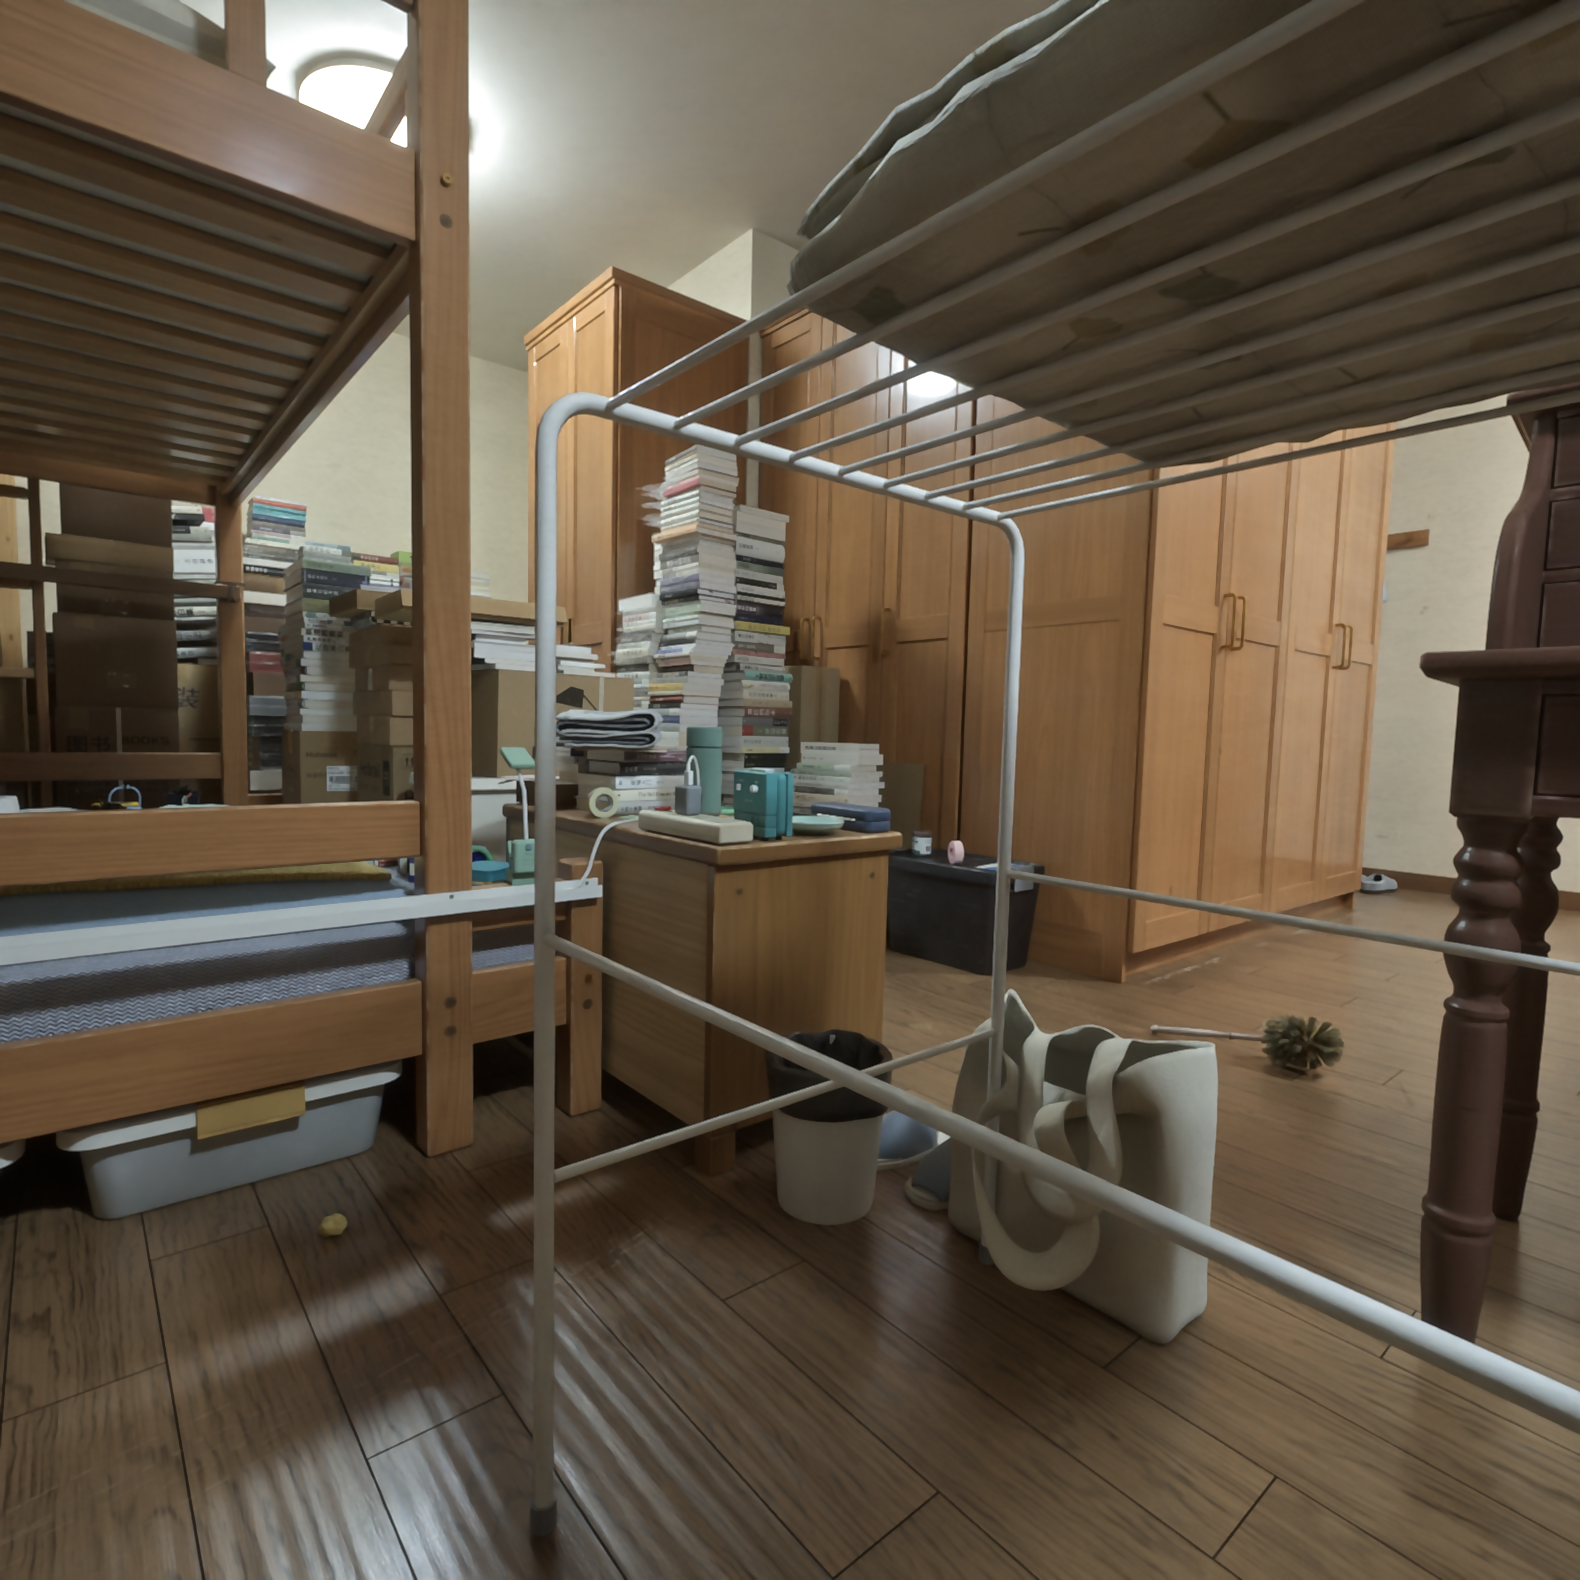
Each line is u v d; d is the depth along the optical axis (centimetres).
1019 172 38.9
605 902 152.5
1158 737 238.8
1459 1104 91.2
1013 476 83.8
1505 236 44.3
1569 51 32.3
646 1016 142.9
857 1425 84.2
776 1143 122.1
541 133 292.7
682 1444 81.5
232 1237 112.3
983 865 254.4
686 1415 85.0
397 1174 128.9
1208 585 250.7
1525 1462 81.8
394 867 191.2
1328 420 68.5
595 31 249.2
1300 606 293.9
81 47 99.9
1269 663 281.5
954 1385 89.7
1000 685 266.4
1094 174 40.4
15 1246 109.3
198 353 177.7
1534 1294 107.0
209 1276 104.3
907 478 85.8
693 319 331.3
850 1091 115.0
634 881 144.5
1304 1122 154.0
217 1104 117.9
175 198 124.7
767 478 350.0
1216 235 44.7
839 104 275.8
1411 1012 219.0
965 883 243.8
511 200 330.6
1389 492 338.7
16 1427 81.6
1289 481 279.8
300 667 259.5
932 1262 110.5
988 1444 82.4
